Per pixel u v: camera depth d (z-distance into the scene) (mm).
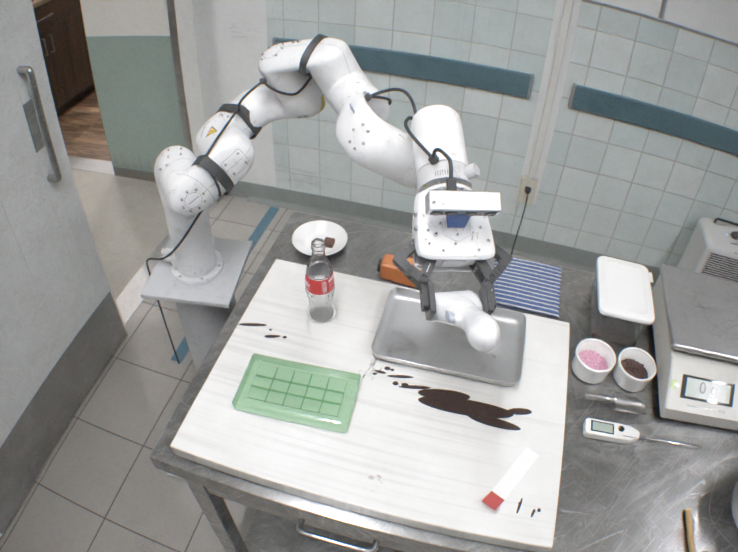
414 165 817
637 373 970
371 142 775
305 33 2088
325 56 917
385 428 863
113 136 2714
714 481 812
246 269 2390
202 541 1521
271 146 2513
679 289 1004
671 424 904
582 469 844
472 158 2281
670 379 899
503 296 1116
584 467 846
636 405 934
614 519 775
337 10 1988
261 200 2741
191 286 1237
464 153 756
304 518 807
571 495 810
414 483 795
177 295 1215
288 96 1035
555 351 987
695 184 2035
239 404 882
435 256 689
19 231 1373
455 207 657
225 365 937
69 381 1735
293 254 1194
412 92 2152
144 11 2165
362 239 1239
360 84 930
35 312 1508
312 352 968
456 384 930
